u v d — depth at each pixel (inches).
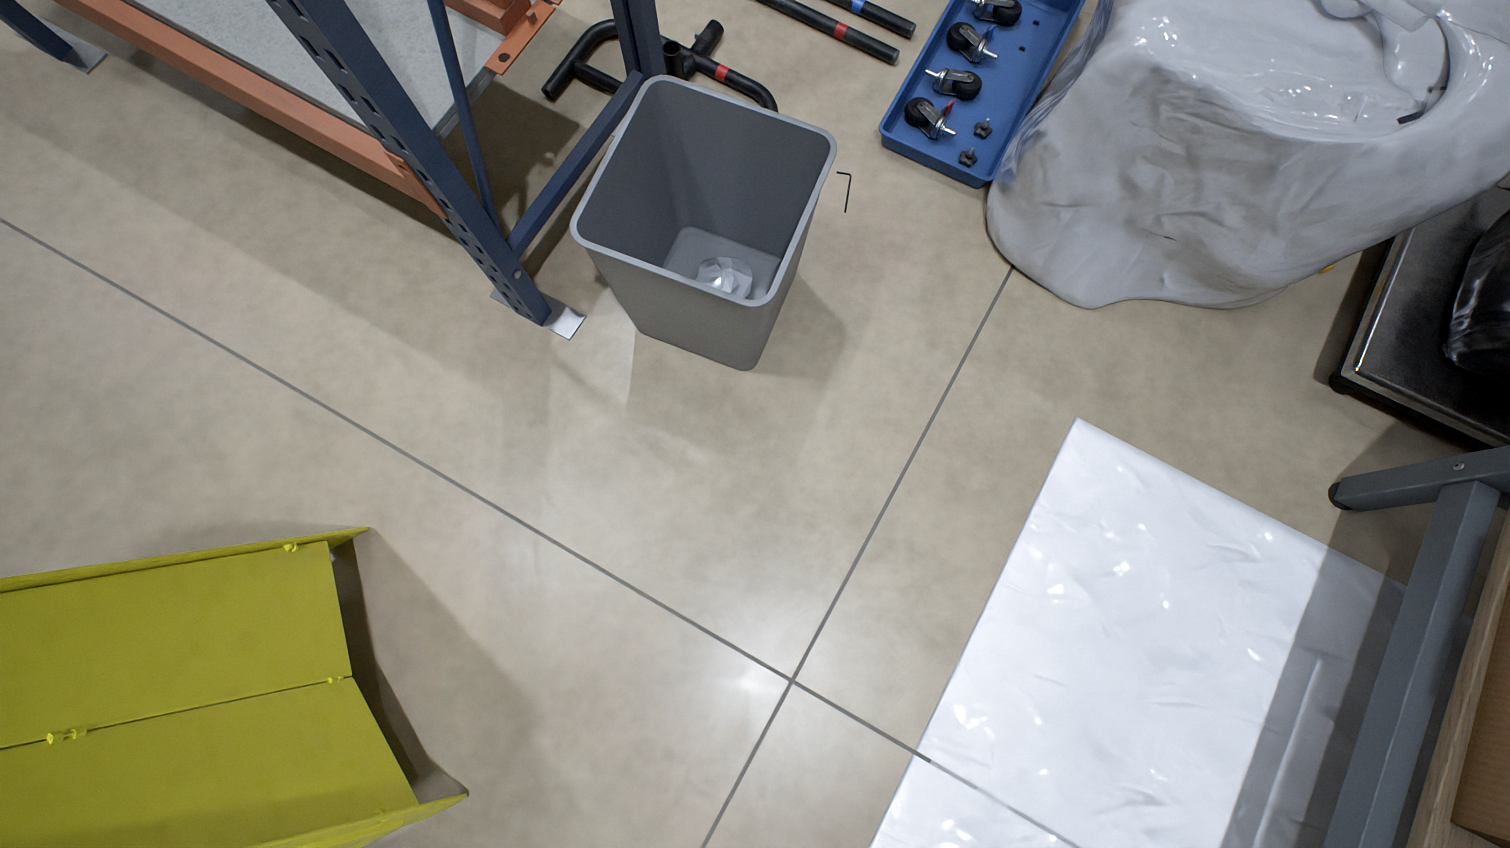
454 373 40.40
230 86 29.19
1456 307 38.17
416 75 28.66
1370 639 37.97
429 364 40.50
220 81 29.30
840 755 35.88
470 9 28.77
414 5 29.50
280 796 24.47
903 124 45.11
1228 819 35.59
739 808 35.15
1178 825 35.46
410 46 29.00
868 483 39.42
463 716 35.88
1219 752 36.36
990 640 37.46
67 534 37.65
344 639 32.98
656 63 37.50
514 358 40.72
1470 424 37.53
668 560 38.10
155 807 20.21
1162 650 37.55
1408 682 29.87
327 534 33.48
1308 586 38.59
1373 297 39.84
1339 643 37.88
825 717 36.31
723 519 38.72
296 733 27.04
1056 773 35.91
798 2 46.35
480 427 39.65
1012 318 42.12
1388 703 30.19
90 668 20.42
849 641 37.28
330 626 32.22
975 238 43.39
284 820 24.01
